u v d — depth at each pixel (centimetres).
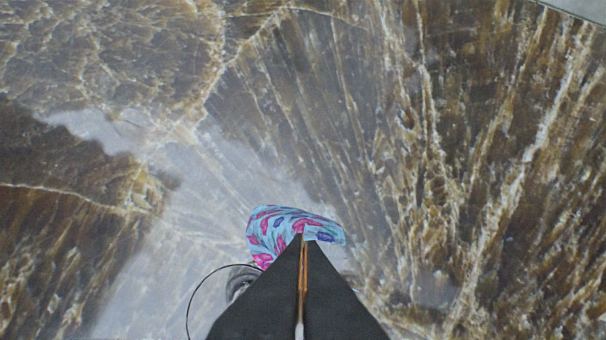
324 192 37.9
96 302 32.7
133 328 32.2
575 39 47.5
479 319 34.6
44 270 33.4
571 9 143.1
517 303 35.3
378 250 36.2
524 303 35.4
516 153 41.1
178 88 40.9
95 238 34.6
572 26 48.3
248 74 42.1
